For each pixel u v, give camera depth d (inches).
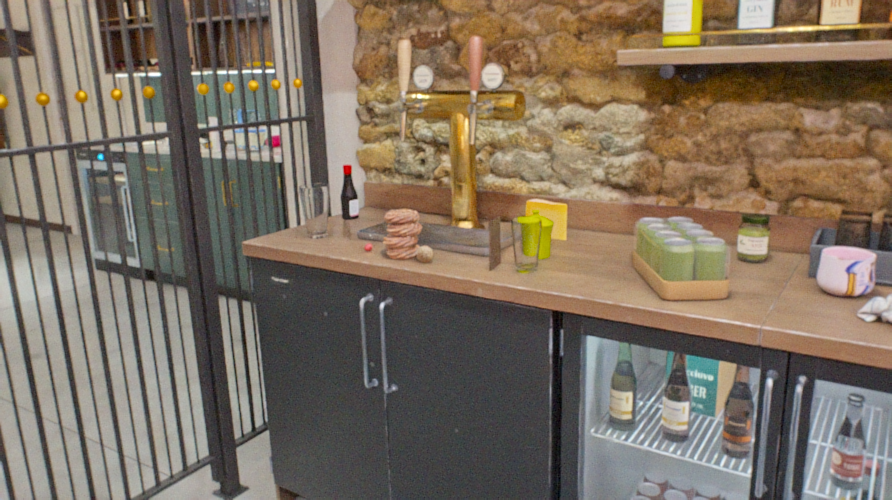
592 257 70.17
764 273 63.37
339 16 96.43
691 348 54.96
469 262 69.82
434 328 68.52
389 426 75.03
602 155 80.75
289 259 77.23
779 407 52.28
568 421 62.74
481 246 71.89
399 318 70.72
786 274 62.88
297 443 84.27
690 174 75.35
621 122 78.32
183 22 79.26
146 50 203.05
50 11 67.83
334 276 74.41
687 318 54.10
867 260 55.12
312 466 83.71
